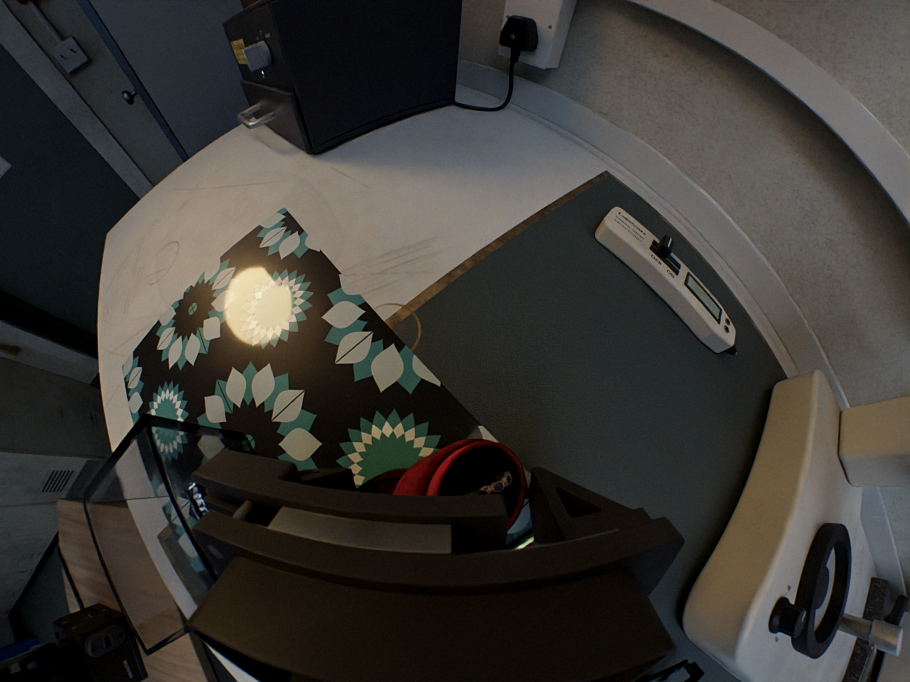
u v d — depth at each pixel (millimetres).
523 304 172
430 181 210
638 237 175
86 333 713
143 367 139
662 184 226
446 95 252
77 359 631
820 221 96
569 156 244
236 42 131
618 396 155
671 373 162
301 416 140
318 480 78
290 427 138
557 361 161
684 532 122
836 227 83
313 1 84
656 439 146
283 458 131
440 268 178
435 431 143
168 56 153
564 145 254
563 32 160
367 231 187
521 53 201
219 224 191
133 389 131
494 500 55
